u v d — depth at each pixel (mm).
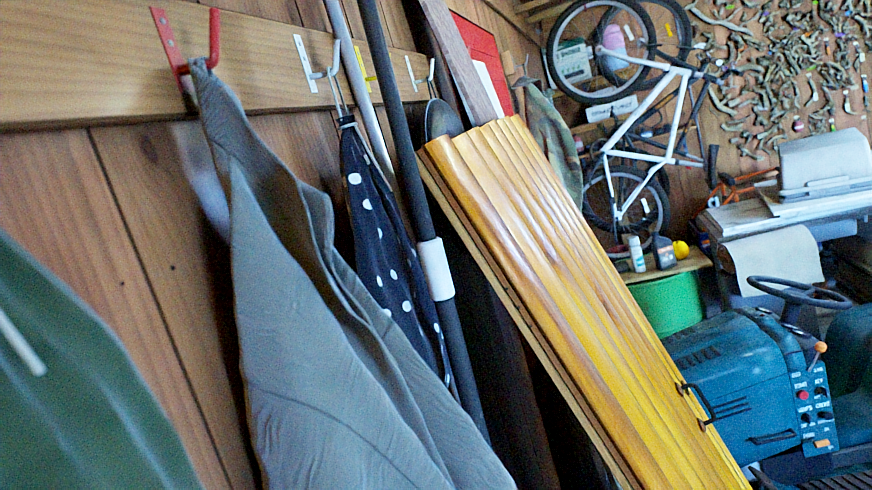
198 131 553
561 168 2719
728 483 1356
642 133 5055
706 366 2129
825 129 4833
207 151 559
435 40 1541
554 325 784
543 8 5128
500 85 2500
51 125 389
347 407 502
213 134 495
